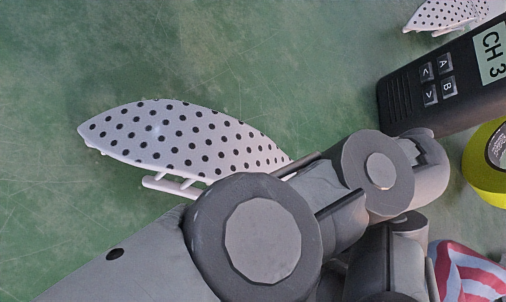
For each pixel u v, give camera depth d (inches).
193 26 9.64
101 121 6.87
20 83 7.03
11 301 6.05
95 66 7.91
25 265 6.29
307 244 2.68
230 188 2.59
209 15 10.04
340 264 5.05
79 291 2.09
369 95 13.01
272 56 10.92
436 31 15.56
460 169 14.99
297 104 10.93
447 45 11.45
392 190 3.29
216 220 2.48
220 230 2.46
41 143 6.94
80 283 2.15
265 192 2.68
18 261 6.25
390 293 2.87
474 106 10.54
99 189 7.27
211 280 2.34
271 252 2.54
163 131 6.66
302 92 11.19
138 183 7.72
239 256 2.44
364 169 3.24
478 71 10.52
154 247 2.33
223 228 2.47
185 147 6.64
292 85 11.04
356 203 3.07
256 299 2.41
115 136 6.66
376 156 3.32
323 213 2.91
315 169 3.26
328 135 11.29
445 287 10.22
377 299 2.81
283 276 2.51
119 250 2.32
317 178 3.18
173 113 6.84
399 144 3.75
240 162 7.00
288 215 2.67
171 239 2.38
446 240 11.24
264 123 10.04
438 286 10.22
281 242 2.58
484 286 11.37
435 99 11.25
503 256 13.82
